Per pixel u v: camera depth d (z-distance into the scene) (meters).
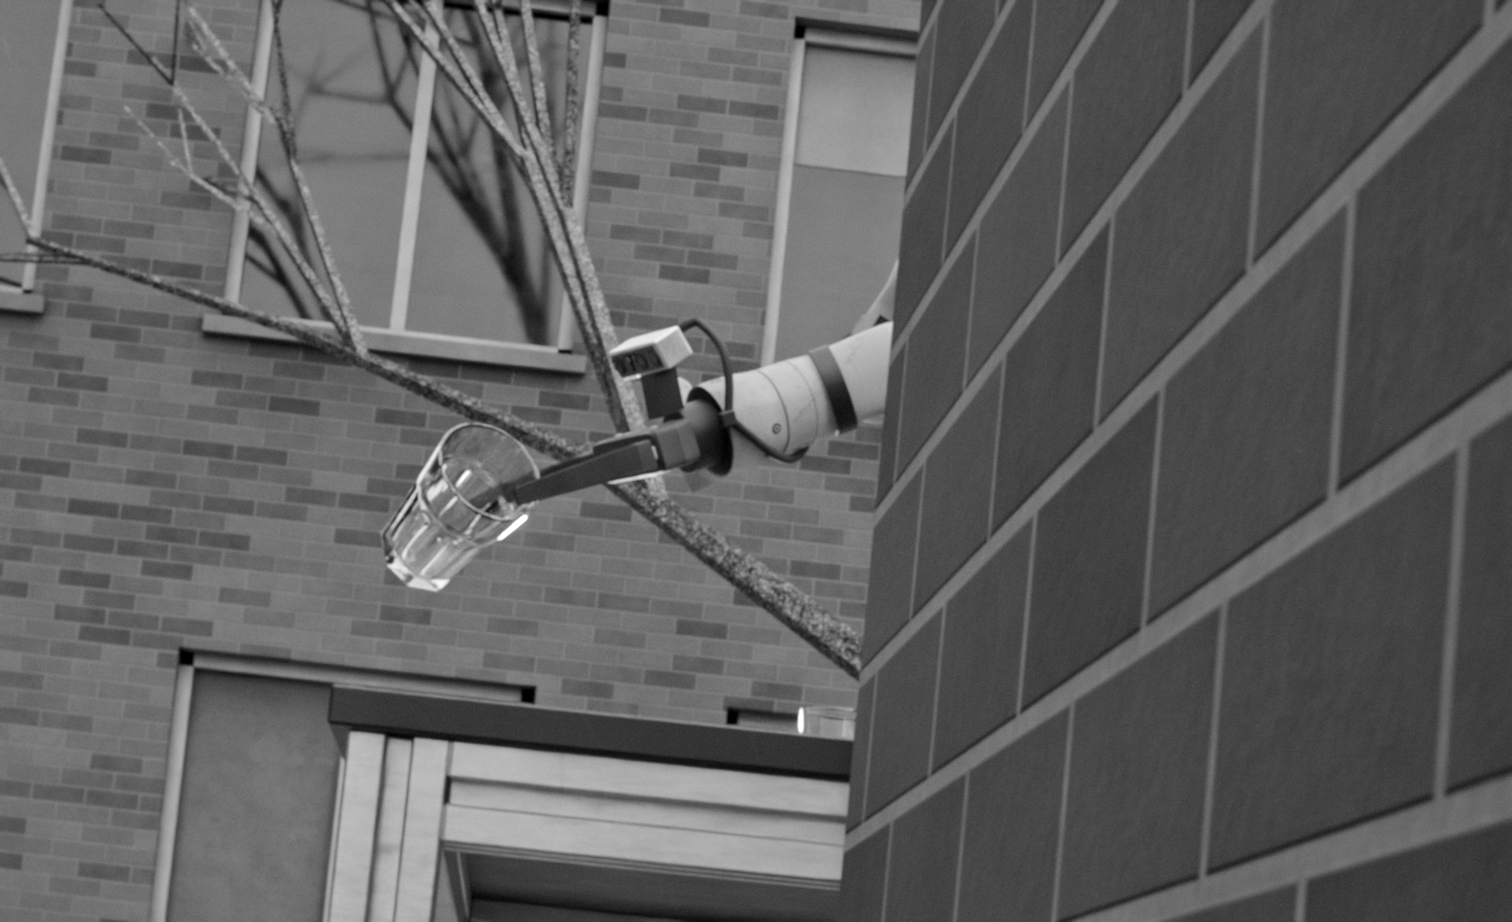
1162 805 1.017
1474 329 0.746
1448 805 0.725
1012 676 1.321
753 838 1.910
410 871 1.897
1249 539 0.943
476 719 1.902
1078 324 1.260
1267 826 0.884
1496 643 0.704
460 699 1.903
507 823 1.904
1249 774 0.911
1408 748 0.761
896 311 1.841
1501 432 0.717
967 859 1.381
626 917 3.122
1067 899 1.153
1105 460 1.175
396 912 1.893
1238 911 0.905
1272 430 0.929
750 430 3.091
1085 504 1.204
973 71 1.633
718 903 2.904
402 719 1.899
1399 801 0.763
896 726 1.650
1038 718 1.252
